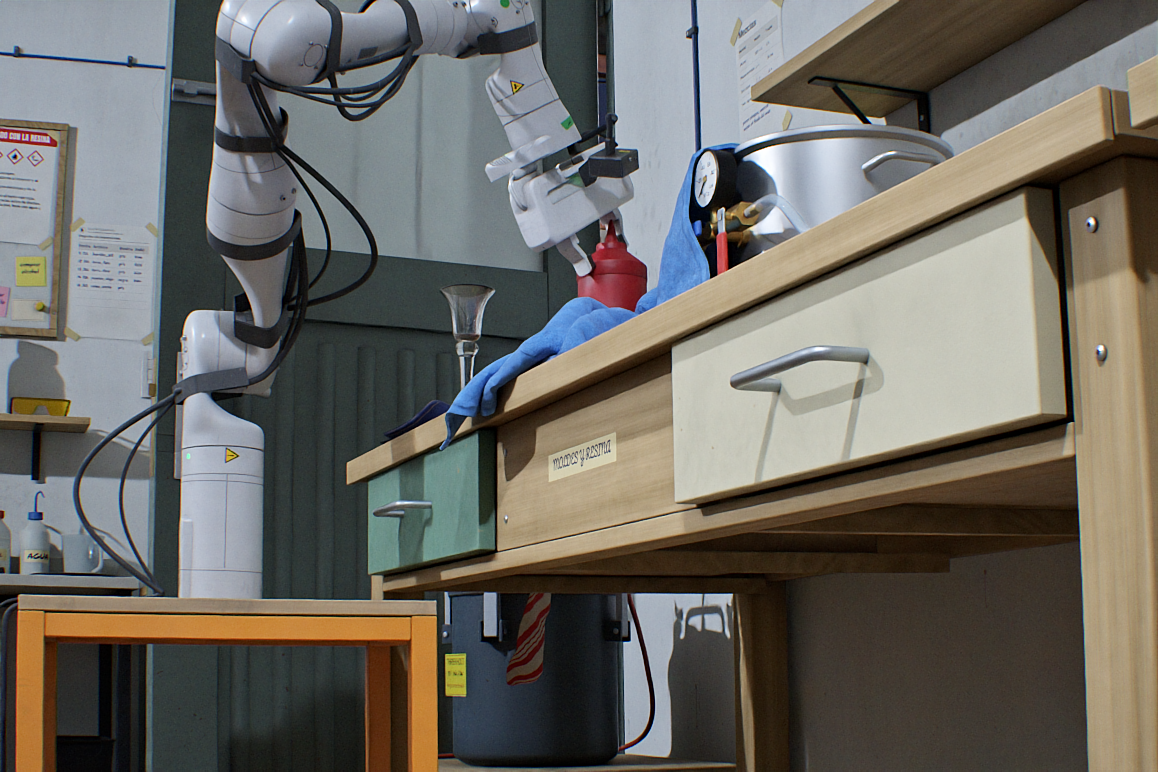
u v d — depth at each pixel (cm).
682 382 123.2
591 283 188.2
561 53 302.4
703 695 254.0
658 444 131.3
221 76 165.2
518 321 289.9
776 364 101.4
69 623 163.7
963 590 191.6
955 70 195.5
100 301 419.3
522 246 294.6
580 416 147.2
